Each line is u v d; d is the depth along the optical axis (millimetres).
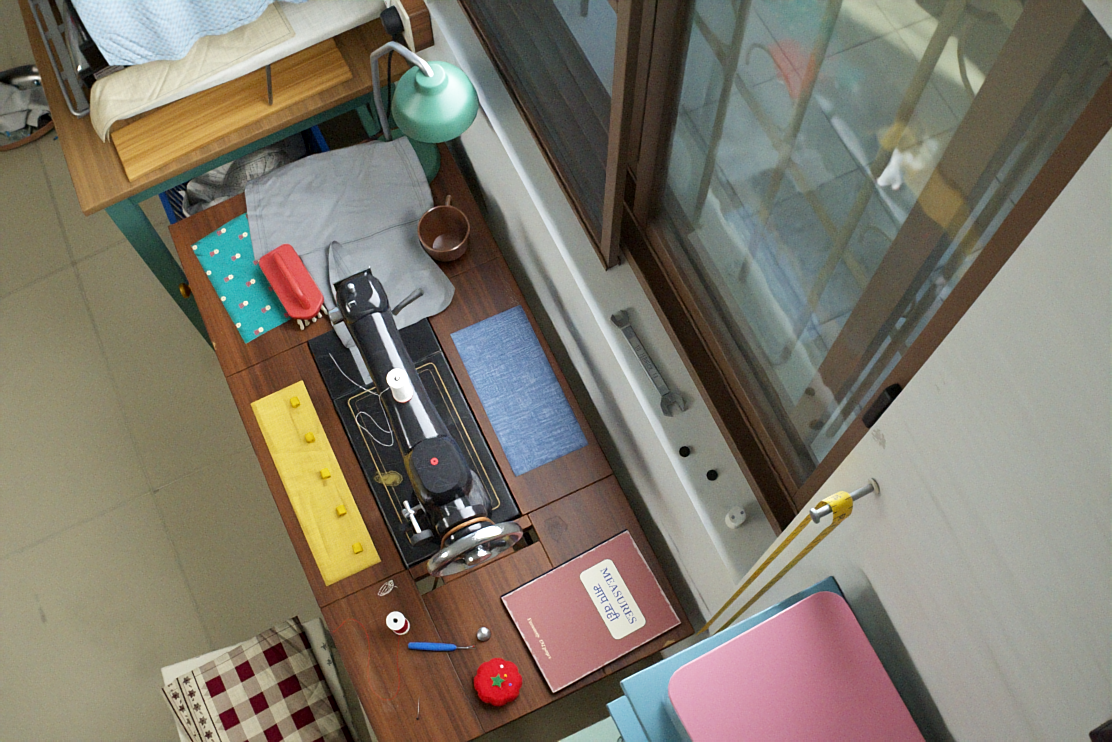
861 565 907
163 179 1876
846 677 871
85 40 1806
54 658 2369
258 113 1884
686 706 865
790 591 1146
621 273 1504
